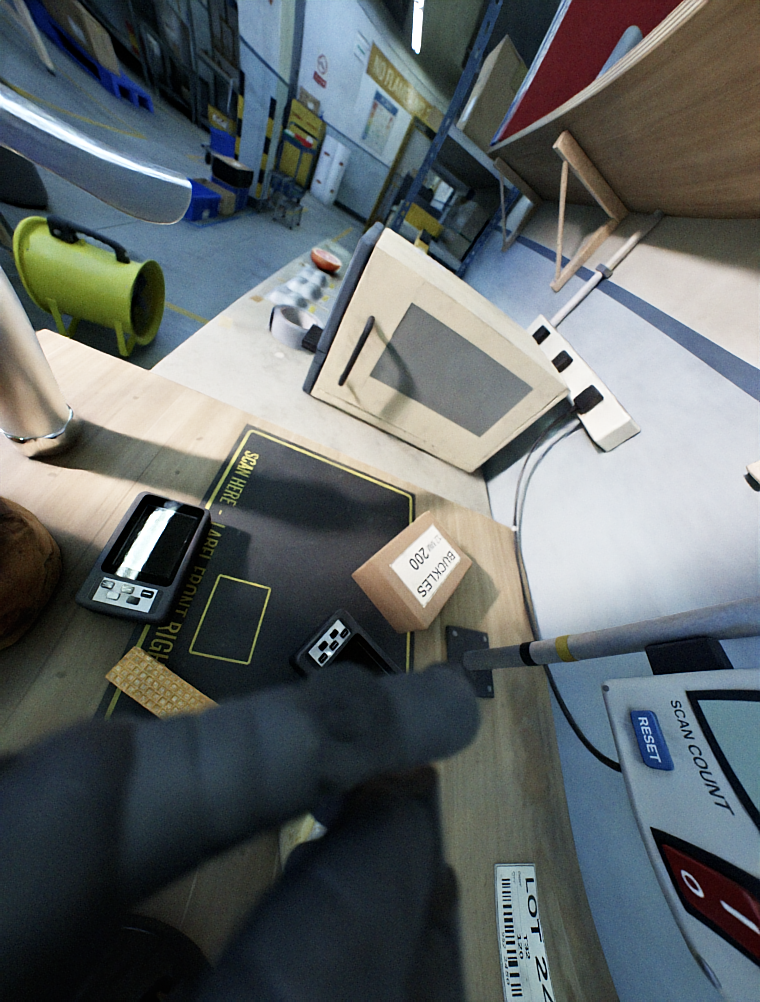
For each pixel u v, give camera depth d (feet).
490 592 1.364
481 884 0.690
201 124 15.103
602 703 1.054
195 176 9.446
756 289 1.001
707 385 1.073
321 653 0.765
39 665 0.527
